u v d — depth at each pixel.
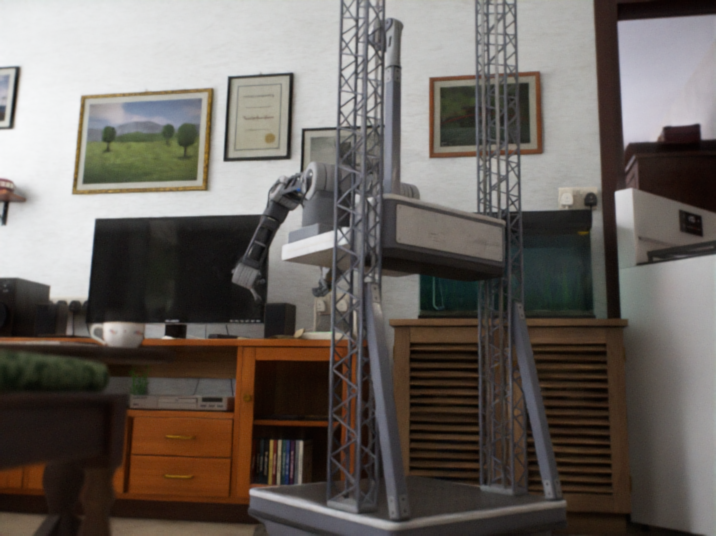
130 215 3.091
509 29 2.959
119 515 2.420
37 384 0.726
